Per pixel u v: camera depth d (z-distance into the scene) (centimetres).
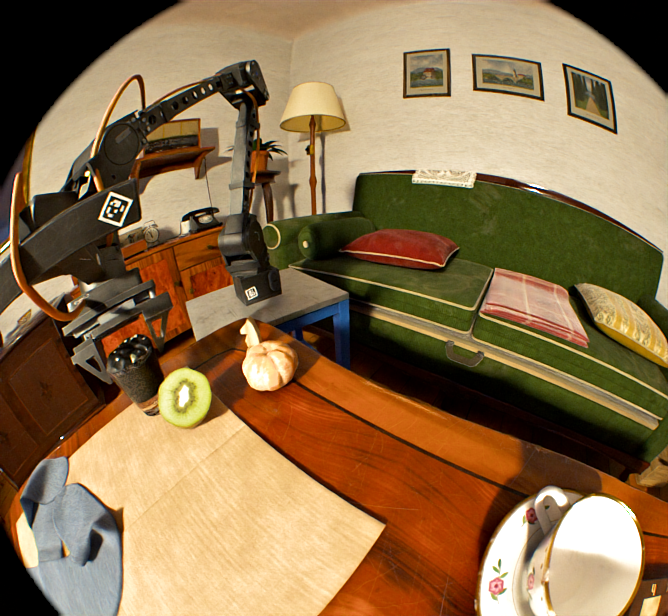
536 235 83.9
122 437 16.1
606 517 8.1
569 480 14.7
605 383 45.2
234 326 34.5
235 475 15.7
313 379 25.5
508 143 78.1
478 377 71.0
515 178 88.1
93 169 6.0
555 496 9.7
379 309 82.4
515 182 82.4
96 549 6.1
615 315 44.6
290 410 21.9
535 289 74.4
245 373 22.0
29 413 27.1
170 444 16.9
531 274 92.4
